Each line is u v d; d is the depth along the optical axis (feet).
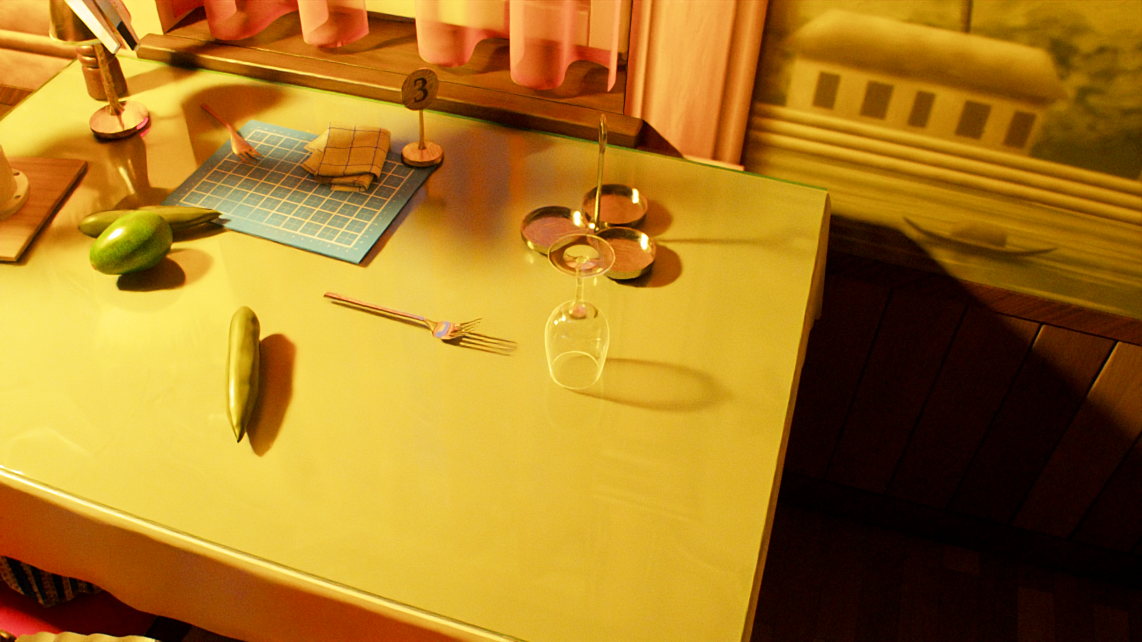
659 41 4.191
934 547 5.817
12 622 3.635
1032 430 5.029
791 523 5.929
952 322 4.722
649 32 4.176
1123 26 3.526
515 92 4.612
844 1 3.820
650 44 4.214
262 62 4.777
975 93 3.905
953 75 3.884
